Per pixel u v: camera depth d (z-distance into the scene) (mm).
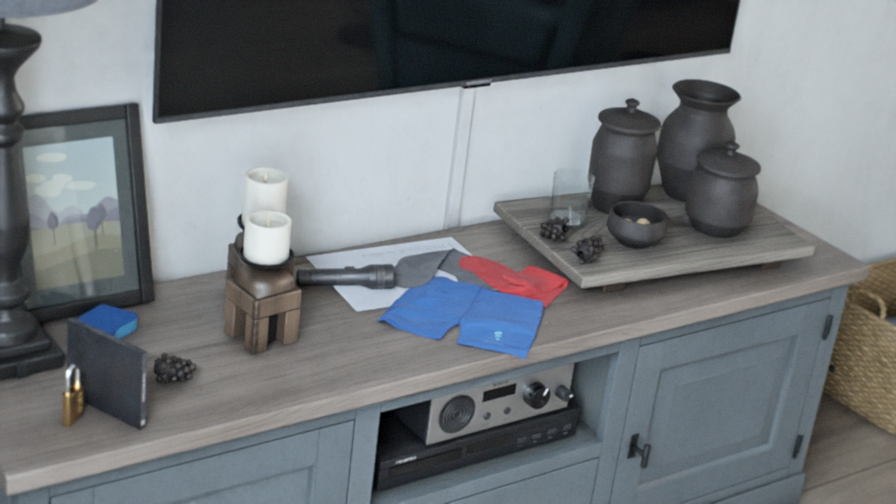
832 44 3332
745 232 2898
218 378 2300
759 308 2829
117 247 2442
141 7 2361
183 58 2369
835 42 3334
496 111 2864
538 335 2534
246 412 2223
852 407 3549
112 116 2386
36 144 2337
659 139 2987
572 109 2973
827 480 3270
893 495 3245
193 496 2244
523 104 2895
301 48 2484
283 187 2420
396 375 2366
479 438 2597
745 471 3032
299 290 2382
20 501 2072
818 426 3469
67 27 2306
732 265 2797
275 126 2596
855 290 3455
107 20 2339
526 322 2557
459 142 2823
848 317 3493
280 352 2390
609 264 2704
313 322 2489
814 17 3260
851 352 3510
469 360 2433
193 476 2227
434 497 2543
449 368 2405
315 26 2481
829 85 3385
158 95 2372
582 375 2774
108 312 2388
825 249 2982
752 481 3061
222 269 2661
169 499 2220
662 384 2773
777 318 2875
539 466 2663
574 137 3008
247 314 2361
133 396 2135
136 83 2412
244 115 2552
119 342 2117
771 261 2840
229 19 2385
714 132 2918
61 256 2392
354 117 2683
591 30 2827
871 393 3491
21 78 2299
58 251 2387
